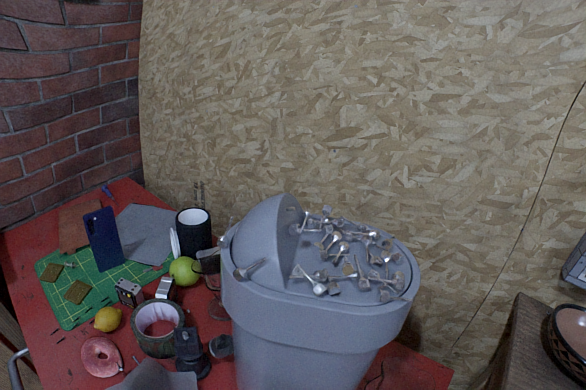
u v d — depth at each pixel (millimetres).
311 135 652
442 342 639
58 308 536
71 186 923
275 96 667
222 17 659
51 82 700
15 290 543
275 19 583
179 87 855
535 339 372
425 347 674
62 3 634
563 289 419
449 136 481
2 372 582
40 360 425
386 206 610
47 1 608
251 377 405
